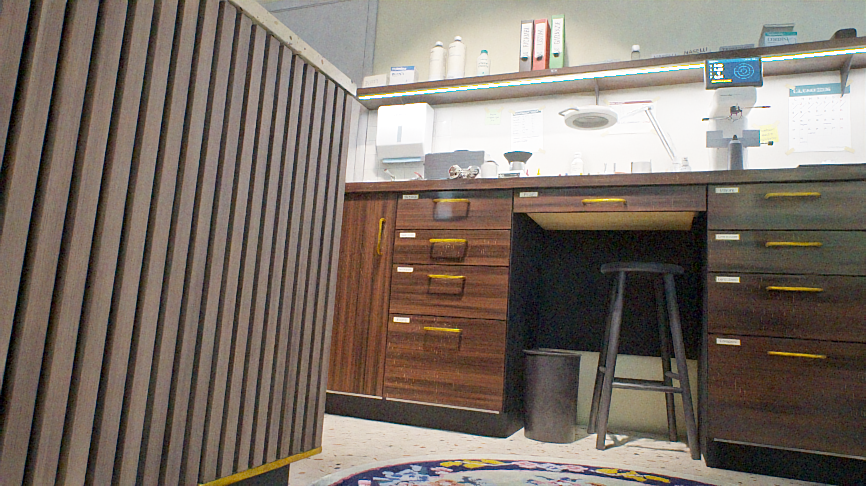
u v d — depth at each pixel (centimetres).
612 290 216.3
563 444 193.6
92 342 73.6
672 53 232.5
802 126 223.2
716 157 211.3
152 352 82.3
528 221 226.0
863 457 156.3
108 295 75.7
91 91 74.0
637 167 200.8
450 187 209.5
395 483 129.9
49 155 68.9
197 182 91.4
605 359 216.2
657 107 244.5
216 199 94.6
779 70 225.0
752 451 170.2
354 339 216.3
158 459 83.4
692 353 223.2
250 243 101.5
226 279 96.3
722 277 173.9
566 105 259.3
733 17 240.0
